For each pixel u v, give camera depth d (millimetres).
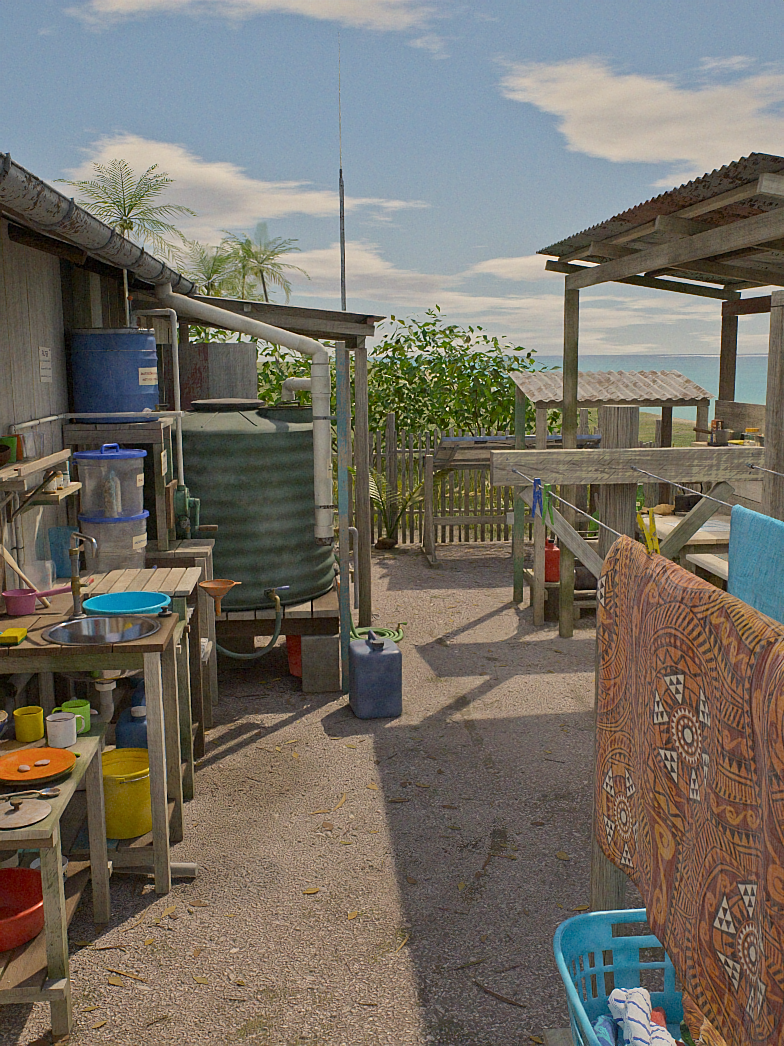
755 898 993
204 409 5870
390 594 8060
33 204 2680
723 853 1053
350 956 3203
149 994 3021
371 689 5261
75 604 3781
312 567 5851
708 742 1097
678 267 5465
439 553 9712
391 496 10066
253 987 3050
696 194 4091
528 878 3669
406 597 7950
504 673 6033
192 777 4343
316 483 5574
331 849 3899
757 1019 964
